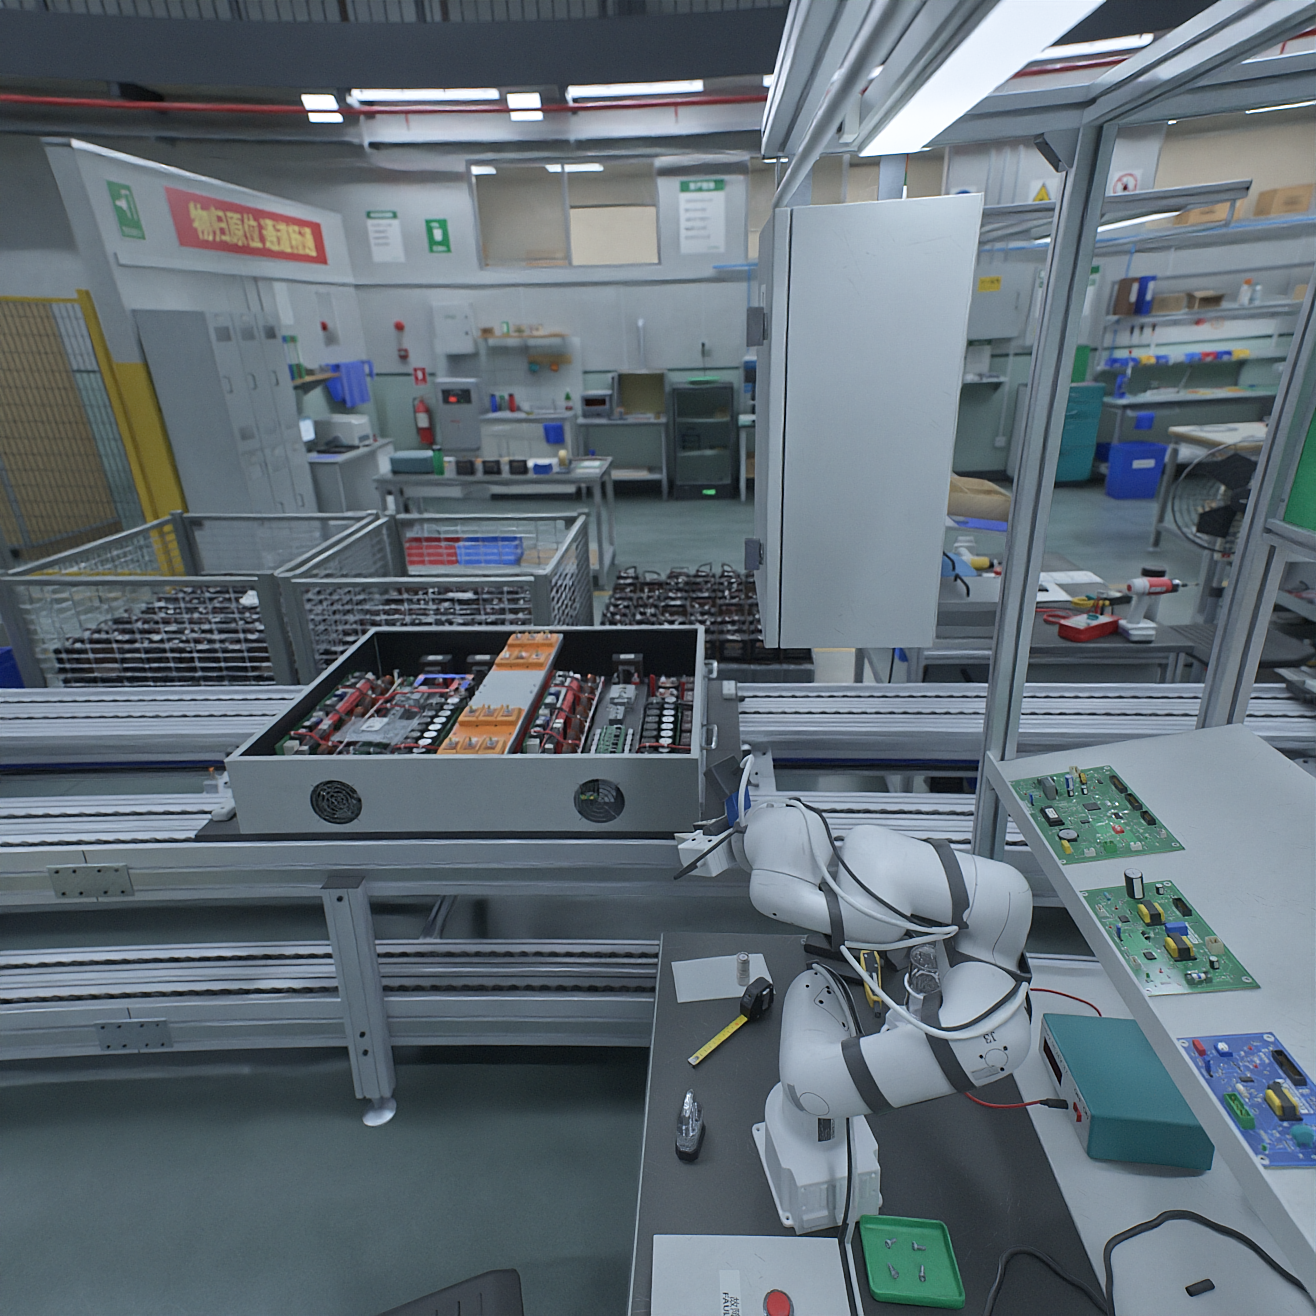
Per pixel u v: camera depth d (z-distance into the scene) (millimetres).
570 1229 1854
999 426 8756
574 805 1835
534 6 8922
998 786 1276
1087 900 1029
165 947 2269
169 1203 1974
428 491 6012
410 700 2265
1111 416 8671
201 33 7465
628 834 1851
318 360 7856
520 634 2509
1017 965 957
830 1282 984
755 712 2443
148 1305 1799
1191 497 7857
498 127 8097
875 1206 1079
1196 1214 1092
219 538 5985
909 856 938
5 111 8379
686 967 1465
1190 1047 839
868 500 901
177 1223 1933
